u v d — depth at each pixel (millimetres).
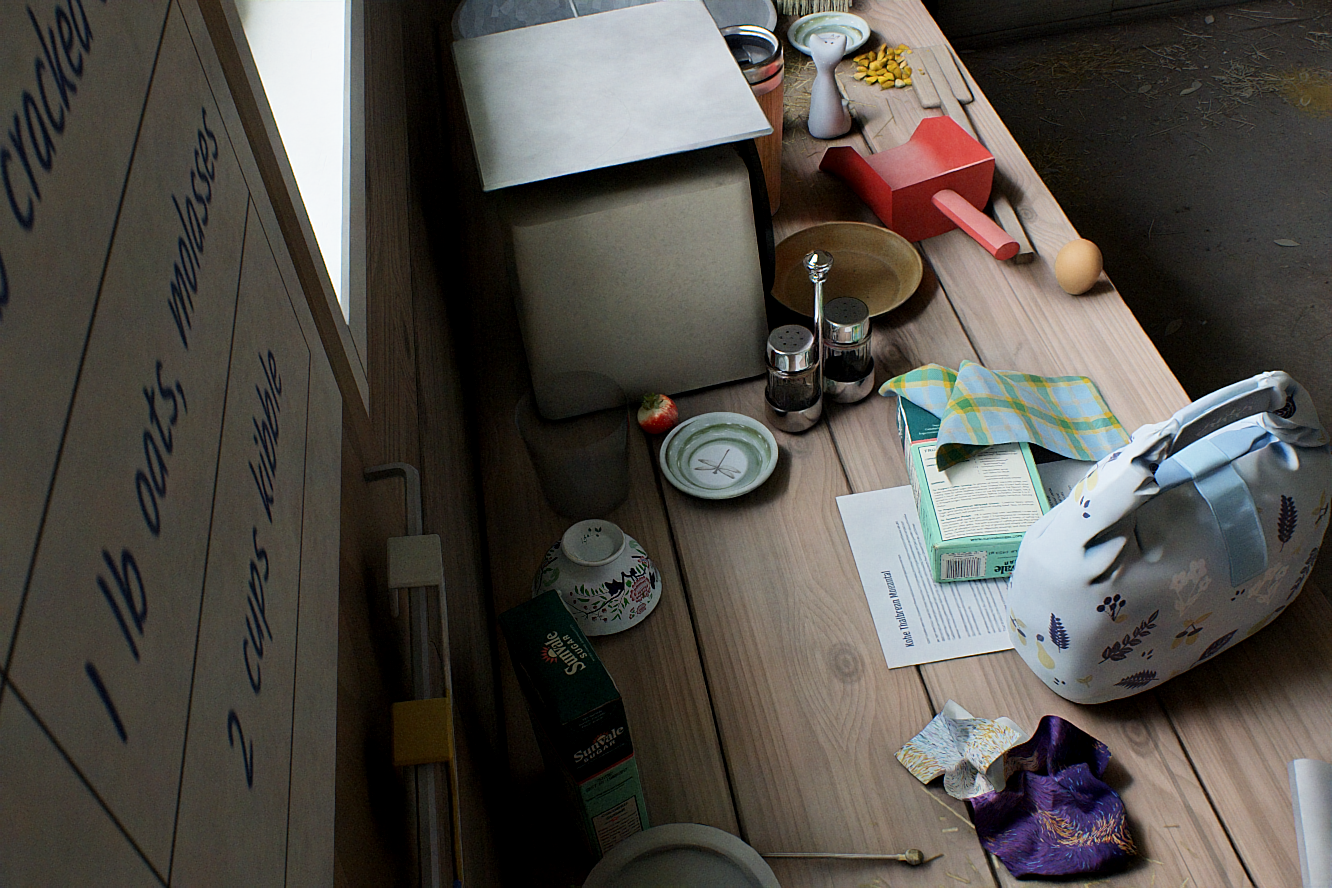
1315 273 2505
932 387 1031
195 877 247
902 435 1056
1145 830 820
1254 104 2925
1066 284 1166
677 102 994
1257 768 842
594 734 728
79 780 206
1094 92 3019
